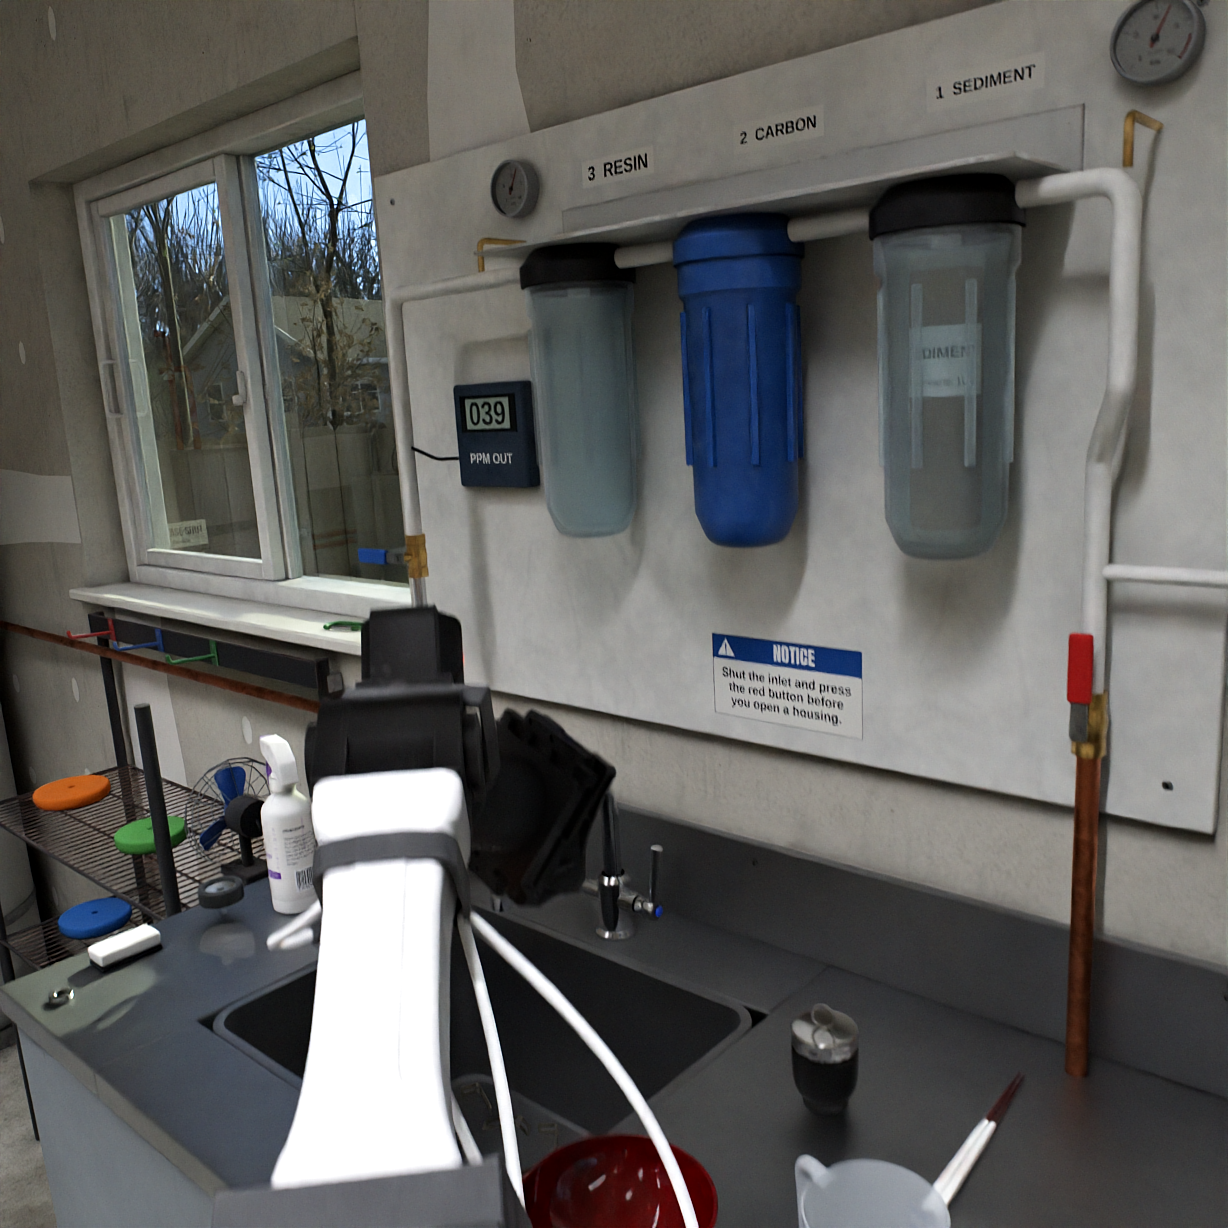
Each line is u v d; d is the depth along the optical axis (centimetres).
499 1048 47.1
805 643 122.1
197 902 246.2
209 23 178.0
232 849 199.9
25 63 224.1
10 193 240.6
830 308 112.1
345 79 172.5
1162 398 93.0
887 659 115.6
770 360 106.2
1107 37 90.4
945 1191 90.8
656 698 138.7
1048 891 110.5
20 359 253.9
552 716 155.0
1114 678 100.3
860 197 98.4
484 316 145.9
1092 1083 104.6
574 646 146.7
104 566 254.1
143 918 239.8
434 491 159.9
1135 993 104.8
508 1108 45.8
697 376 108.8
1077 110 92.7
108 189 230.0
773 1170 95.8
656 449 130.9
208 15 177.8
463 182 143.7
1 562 287.0
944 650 111.1
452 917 47.6
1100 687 97.5
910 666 114.0
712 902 139.3
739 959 131.4
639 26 122.9
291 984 132.8
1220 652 93.9
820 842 128.2
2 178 241.9
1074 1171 93.3
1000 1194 91.2
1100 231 93.7
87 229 240.0
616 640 141.3
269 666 194.4
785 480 109.6
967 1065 108.6
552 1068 144.1
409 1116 37.1
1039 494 101.6
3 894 281.6
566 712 152.9
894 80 103.1
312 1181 34.9
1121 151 91.4
